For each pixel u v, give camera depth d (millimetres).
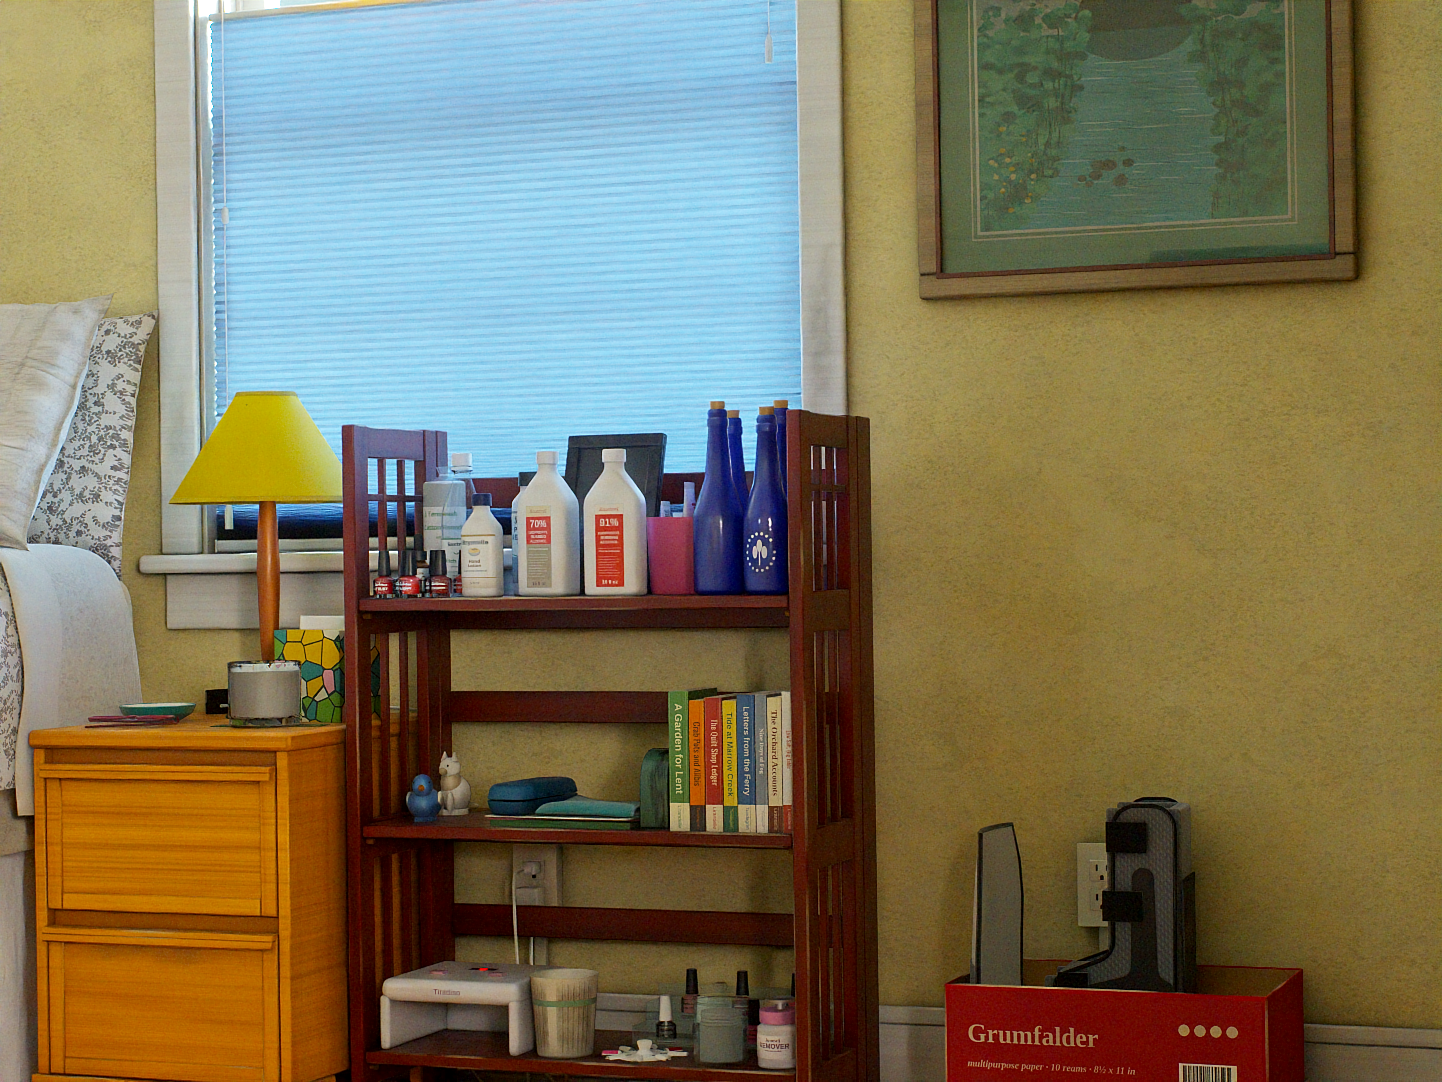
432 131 4383
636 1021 4230
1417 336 3843
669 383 4246
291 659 4142
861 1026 3958
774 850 4170
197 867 3938
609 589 3872
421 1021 4095
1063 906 4017
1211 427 3942
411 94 4396
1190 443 3952
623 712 4155
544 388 4317
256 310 4496
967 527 4065
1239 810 3929
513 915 4195
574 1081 4251
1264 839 3917
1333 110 3855
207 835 3932
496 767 4327
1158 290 3967
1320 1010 3891
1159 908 3792
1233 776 3932
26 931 4159
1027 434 4034
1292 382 3902
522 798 3939
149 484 4540
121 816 3981
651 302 4256
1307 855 3897
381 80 4417
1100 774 3998
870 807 4009
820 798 3848
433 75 4384
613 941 4260
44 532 4417
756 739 3805
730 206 4217
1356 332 3871
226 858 3922
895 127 4101
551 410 4319
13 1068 4068
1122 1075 3681
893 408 4103
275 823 3893
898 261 4100
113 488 4426
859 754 3968
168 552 4508
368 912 4017
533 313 4331
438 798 4040
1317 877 3892
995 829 3906
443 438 4254
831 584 3895
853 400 4125
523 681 4311
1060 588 4017
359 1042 3997
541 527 3914
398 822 4028
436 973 4040
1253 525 3921
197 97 4509
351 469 3999
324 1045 3967
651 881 4238
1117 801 3990
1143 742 3976
